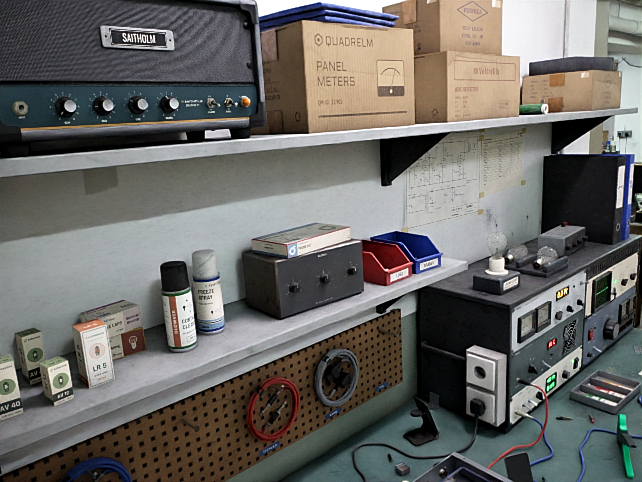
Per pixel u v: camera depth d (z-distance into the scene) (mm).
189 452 1186
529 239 2183
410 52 1152
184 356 954
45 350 975
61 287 980
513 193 2049
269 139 909
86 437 1046
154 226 1087
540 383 1641
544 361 1627
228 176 1190
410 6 1325
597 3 2337
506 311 1457
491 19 1370
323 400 1401
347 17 1041
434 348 1636
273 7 1214
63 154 699
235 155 1195
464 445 1496
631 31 4936
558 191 2106
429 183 1682
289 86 1030
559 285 1646
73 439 1030
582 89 1791
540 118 1538
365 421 1618
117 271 1047
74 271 992
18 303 935
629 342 2073
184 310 958
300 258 1106
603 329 1945
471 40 1337
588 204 2019
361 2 1395
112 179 1018
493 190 1944
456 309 1579
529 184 2125
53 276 969
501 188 1980
